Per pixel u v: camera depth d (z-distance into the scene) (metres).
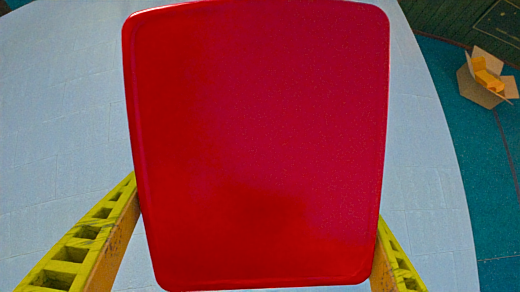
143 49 0.065
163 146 0.081
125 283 0.487
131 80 0.069
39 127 0.458
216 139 0.081
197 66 0.070
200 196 0.090
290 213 0.094
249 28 0.065
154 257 0.099
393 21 0.575
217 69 0.070
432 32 1.568
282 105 0.077
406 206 0.562
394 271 0.095
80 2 0.460
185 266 0.102
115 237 0.079
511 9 1.103
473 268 0.586
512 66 1.764
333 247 0.101
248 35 0.066
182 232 0.095
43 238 0.463
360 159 0.086
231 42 0.067
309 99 0.076
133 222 0.093
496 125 1.689
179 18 0.061
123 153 0.486
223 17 0.062
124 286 0.486
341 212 0.095
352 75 0.073
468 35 1.522
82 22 0.464
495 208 1.656
